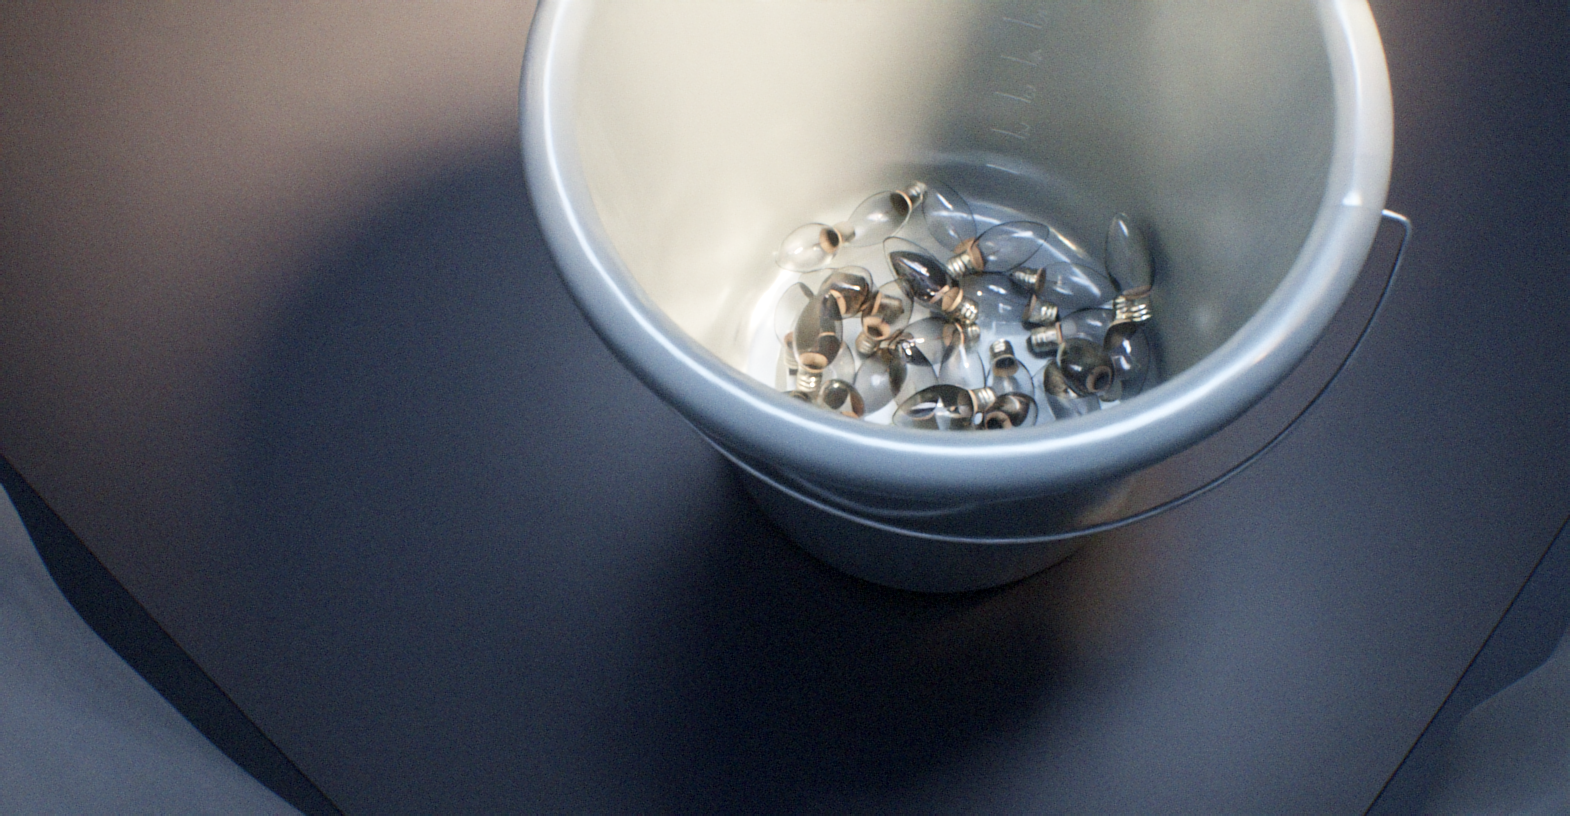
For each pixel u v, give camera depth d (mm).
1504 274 780
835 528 643
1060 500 585
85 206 839
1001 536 589
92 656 672
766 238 779
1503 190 797
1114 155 721
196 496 775
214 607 754
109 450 786
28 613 631
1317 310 485
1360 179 499
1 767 375
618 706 727
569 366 788
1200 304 685
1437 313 774
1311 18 535
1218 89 621
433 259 814
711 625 739
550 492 766
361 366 795
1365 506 741
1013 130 751
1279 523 741
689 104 651
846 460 477
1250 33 582
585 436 775
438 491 769
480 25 864
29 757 401
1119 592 734
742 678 729
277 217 828
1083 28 669
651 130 625
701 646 735
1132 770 704
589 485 766
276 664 742
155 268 822
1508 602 721
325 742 728
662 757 718
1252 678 716
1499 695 661
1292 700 711
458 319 801
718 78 661
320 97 854
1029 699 719
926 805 704
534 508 763
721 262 745
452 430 780
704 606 742
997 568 682
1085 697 717
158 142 850
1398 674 712
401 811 715
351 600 752
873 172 787
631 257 585
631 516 759
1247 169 615
